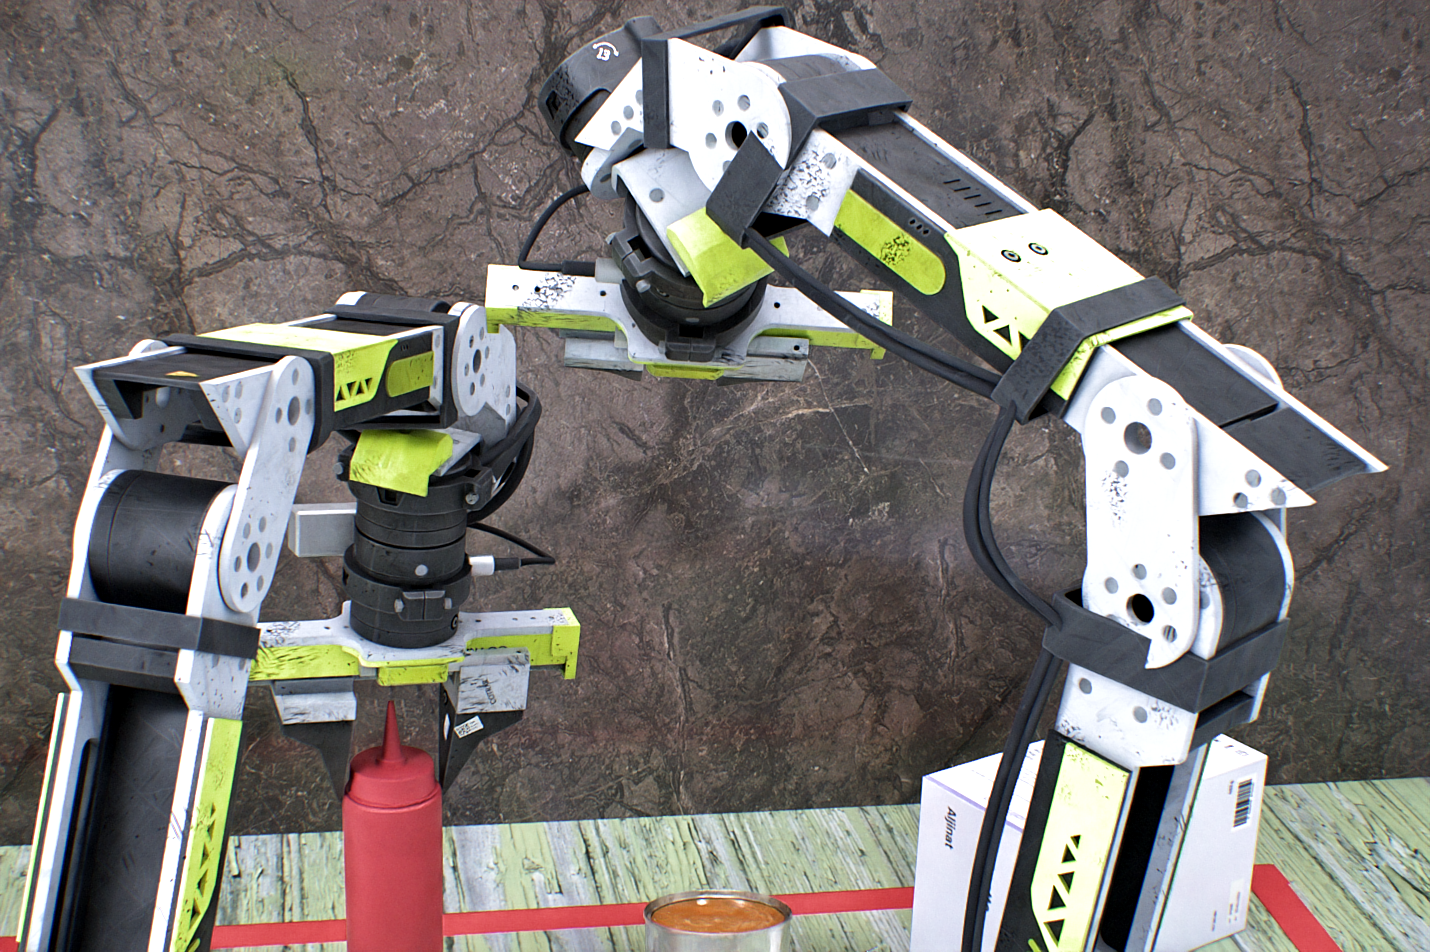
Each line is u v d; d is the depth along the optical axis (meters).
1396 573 1.605
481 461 1.191
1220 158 1.483
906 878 1.493
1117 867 0.950
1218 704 0.872
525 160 1.405
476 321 1.135
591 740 1.537
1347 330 1.538
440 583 1.171
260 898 1.437
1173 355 0.850
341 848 1.504
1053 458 1.530
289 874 1.468
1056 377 0.838
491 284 1.061
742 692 1.545
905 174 0.898
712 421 1.480
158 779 0.939
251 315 1.406
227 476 1.435
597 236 1.428
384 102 1.379
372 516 1.159
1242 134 1.481
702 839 1.535
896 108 0.942
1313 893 1.492
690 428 1.479
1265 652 0.866
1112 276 0.878
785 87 0.901
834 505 1.513
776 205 0.919
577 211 1.421
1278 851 1.546
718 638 1.529
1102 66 1.450
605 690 1.527
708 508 1.499
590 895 1.457
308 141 1.378
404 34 1.368
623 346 1.074
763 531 1.510
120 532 0.906
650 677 1.530
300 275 1.403
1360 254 1.522
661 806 1.562
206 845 0.911
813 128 0.898
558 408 1.459
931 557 1.538
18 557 1.428
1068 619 0.855
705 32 0.949
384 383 1.035
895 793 1.590
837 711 1.562
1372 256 1.524
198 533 0.899
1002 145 1.455
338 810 1.521
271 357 0.961
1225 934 1.432
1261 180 1.493
